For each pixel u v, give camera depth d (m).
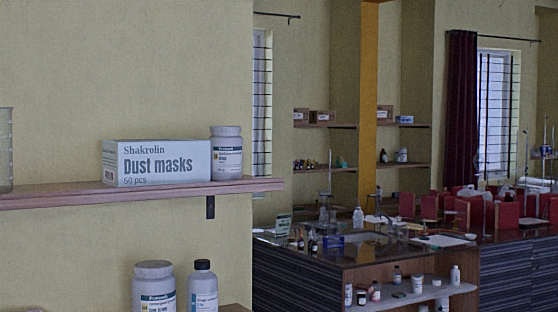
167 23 1.354
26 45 1.206
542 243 4.835
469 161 7.763
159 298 1.230
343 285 3.822
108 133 1.300
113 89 1.300
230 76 1.442
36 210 1.233
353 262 3.906
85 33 1.264
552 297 4.940
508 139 8.405
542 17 9.377
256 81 6.510
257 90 6.522
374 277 4.499
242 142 1.325
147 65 1.336
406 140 7.974
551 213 5.310
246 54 1.460
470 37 7.664
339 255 4.092
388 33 7.880
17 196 1.023
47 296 1.253
